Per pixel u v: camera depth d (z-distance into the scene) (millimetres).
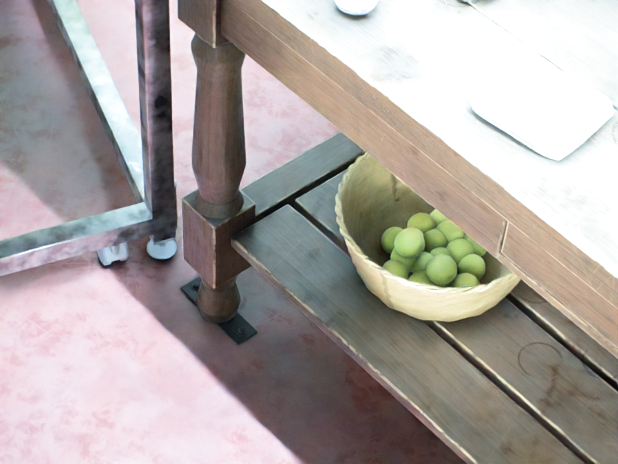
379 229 2136
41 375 2202
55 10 2645
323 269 2086
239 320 2289
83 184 2482
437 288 1912
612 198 1397
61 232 2253
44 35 2748
